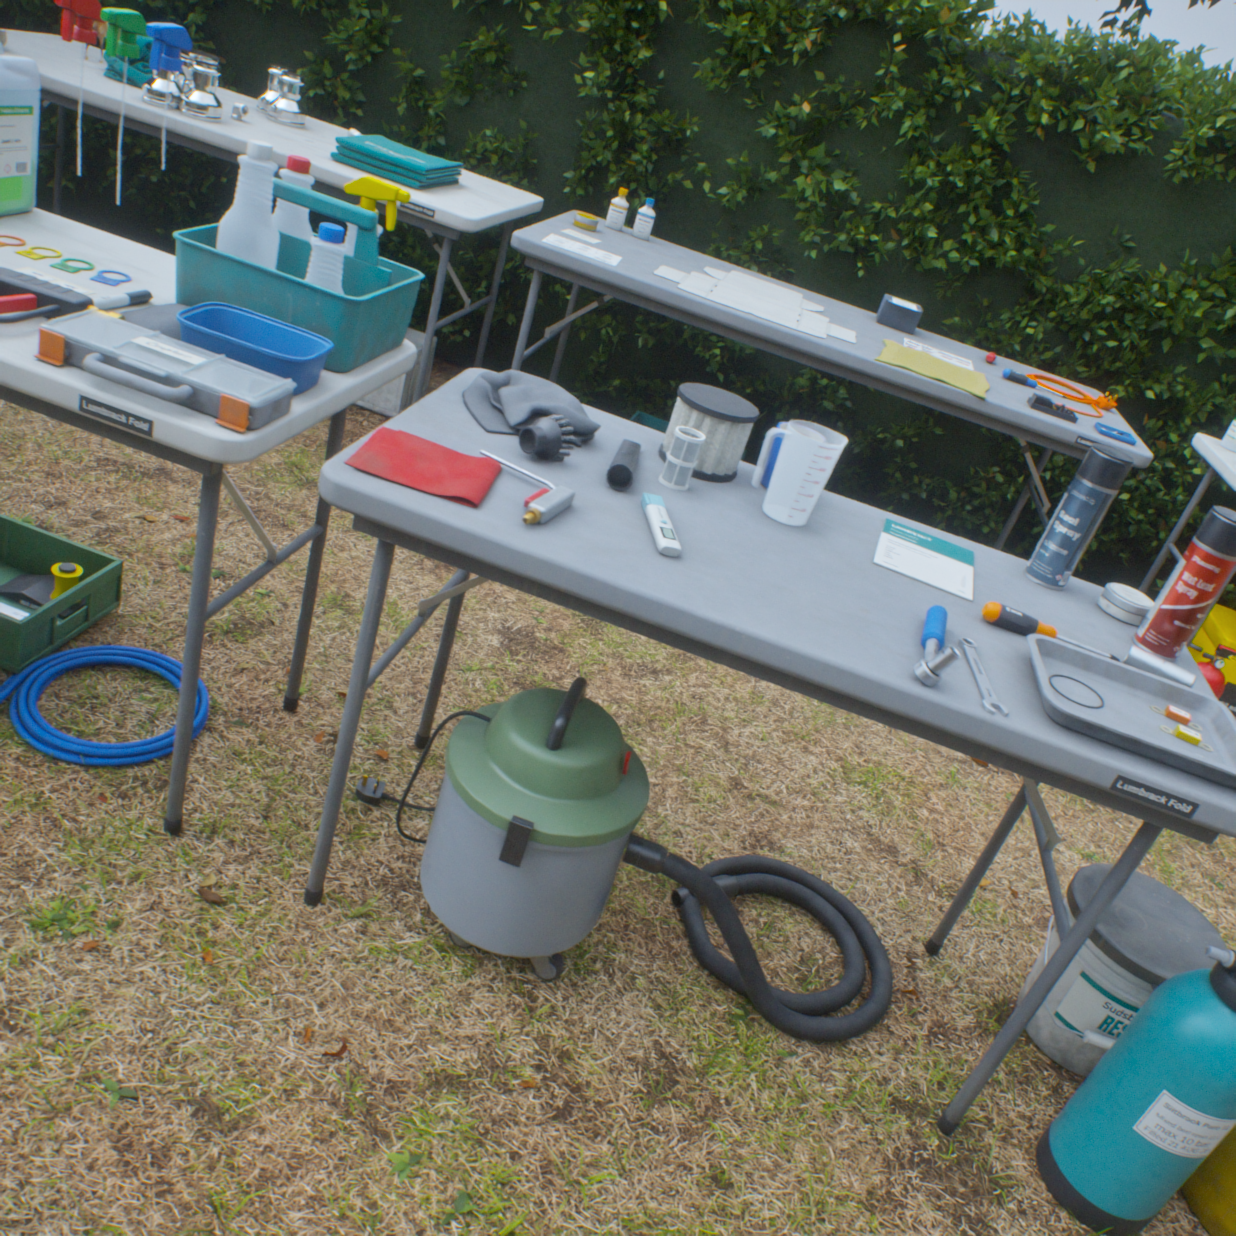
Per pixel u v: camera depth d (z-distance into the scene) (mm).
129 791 1772
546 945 1590
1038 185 3451
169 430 1289
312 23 3686
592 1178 1419
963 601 1522
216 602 1576
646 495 1477
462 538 1270
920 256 3614
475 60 3634
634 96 3512
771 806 2257
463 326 3953
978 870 1900
